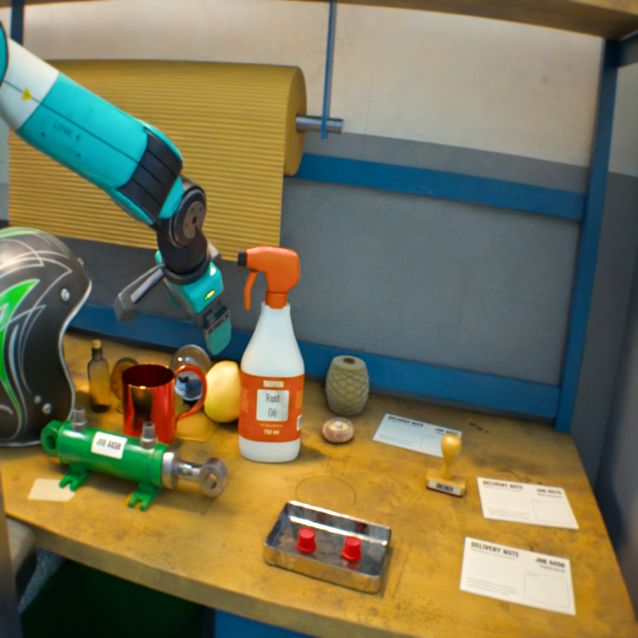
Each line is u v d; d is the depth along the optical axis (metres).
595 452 1.164
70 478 0.821
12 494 0.777
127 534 0.743
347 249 1.195
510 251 1.127
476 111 1.090
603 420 1.148
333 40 0.972
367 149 1.148
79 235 1.053
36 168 1.047
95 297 1.343
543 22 0.948
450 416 1.155
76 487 0.810
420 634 0.640
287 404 0.924
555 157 1.074
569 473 0.984
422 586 0.713
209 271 0.810
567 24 0.923
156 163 0.655
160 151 0.655
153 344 1.333
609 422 1.135
